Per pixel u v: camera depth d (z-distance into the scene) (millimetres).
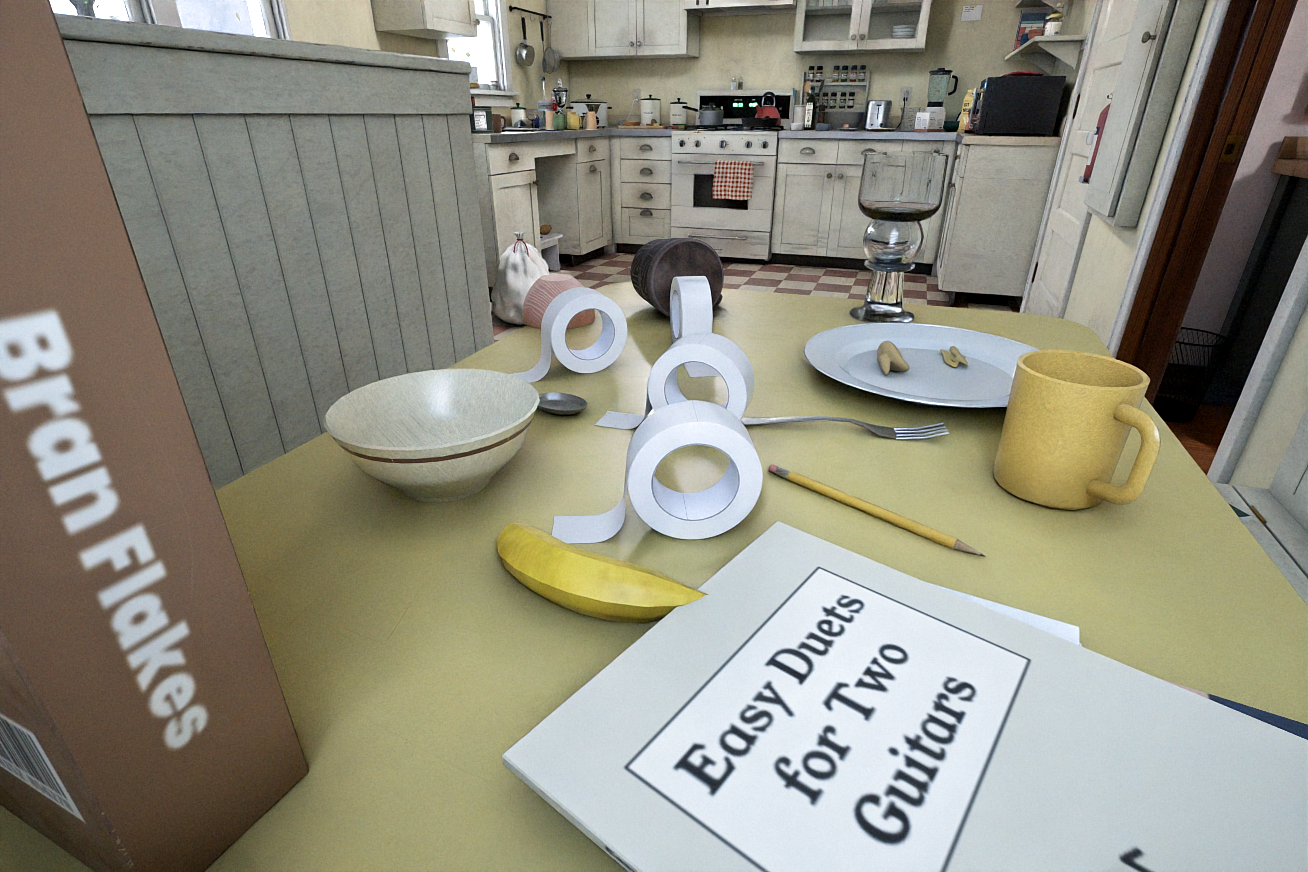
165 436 210
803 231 4825
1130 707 308
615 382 715
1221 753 287
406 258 1232
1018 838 251
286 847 262
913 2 4311
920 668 326
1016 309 3894
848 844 247
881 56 4740
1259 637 369
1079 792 268
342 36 3355
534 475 531
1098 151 2412
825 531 461
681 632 343
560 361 719
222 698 246
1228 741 292
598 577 362
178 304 852
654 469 426
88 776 208
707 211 4942
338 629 372
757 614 357
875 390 643
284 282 995
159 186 809
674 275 891
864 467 545
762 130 4729
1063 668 328
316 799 280
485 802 279
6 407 173
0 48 159
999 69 4547
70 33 689
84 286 183
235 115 885
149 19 2544
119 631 209
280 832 267
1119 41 2708
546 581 372
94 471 194
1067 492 476
